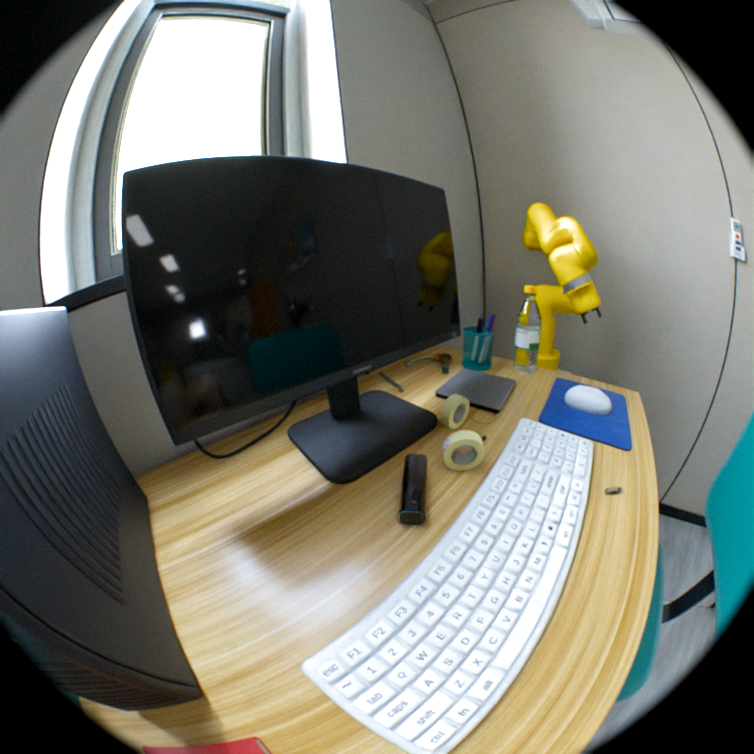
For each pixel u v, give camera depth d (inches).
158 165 5.92
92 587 2.11
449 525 9.28
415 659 3.84
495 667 3.07
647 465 8.12
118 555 4.30
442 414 15.32
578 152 19.43
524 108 21.03
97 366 10.06
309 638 5.11
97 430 7.27
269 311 10.75
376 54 14.93
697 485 14.00
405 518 9.52
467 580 6.10
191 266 8.22
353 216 12.33
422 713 2.08
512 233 34.31
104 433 7.96
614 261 23.15
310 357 12.46
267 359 11.11
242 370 10.46
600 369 29.85
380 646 4.47
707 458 12.88
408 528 9.48
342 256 12.46
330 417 17.79
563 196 25.15
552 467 10.19
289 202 10.09
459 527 8.38
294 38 12.84
